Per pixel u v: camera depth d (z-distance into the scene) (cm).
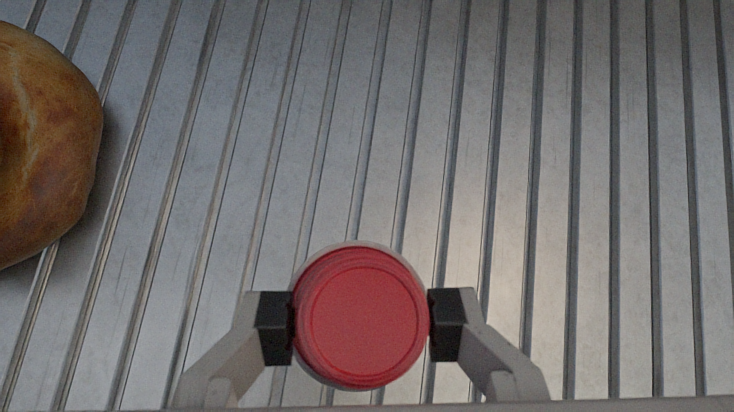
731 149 48.8
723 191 47.4
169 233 40.8
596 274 43.8
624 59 50.2
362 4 48.6
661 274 44.4
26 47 38.9
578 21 51.7
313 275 15.9
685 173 47.4
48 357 37.4
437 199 44.1
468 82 47.5
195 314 39.4
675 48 51.2
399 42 47.9
